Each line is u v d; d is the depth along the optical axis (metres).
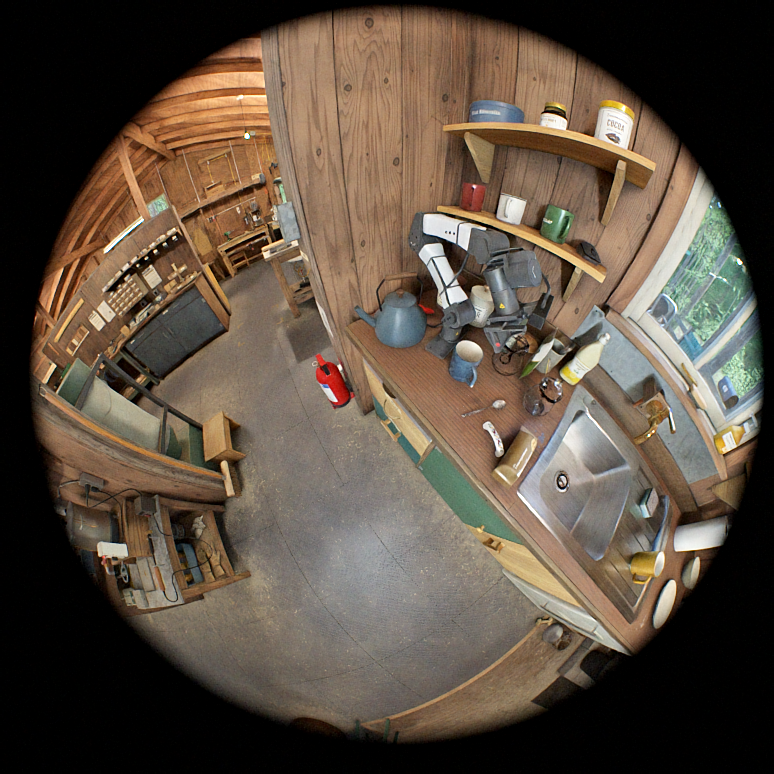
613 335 0.363
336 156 0.279
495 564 0.763
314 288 0.594
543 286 0.515
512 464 0.331
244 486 1.036
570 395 0.480
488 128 0.204
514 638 0.371
